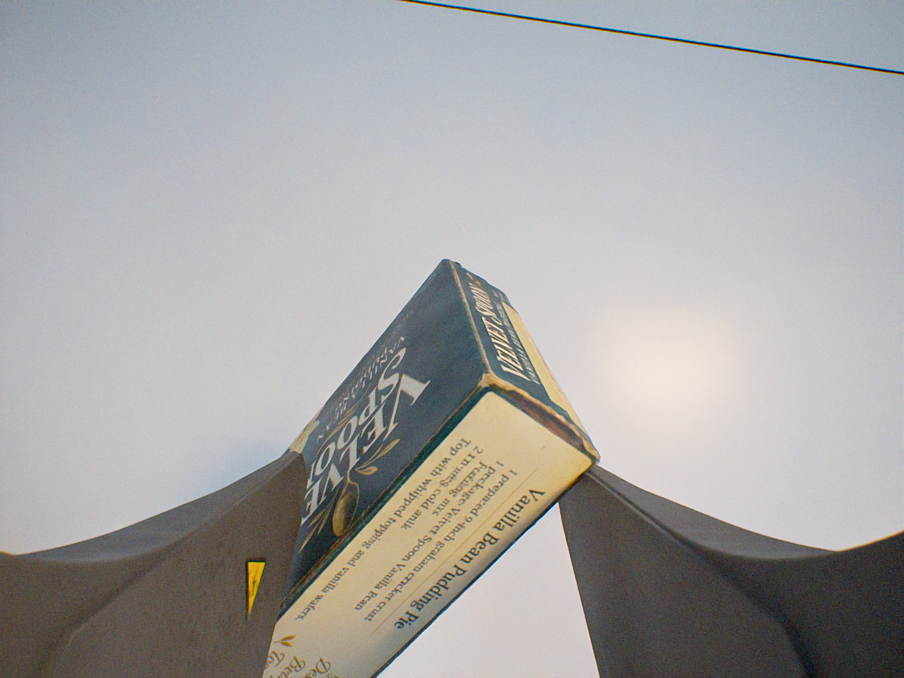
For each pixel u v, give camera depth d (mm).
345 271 386
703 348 372
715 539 80
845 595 51
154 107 415
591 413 364
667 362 371
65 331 380
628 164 401
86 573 61
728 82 414
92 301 384
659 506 98
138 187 402
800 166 399
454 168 402
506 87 415
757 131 405
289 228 394
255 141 408
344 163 404
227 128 411
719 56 418
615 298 380
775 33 401
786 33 399
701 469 356
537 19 1381
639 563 95
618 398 366
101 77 421
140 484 358
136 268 389
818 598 55
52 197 401
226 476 359
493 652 335
